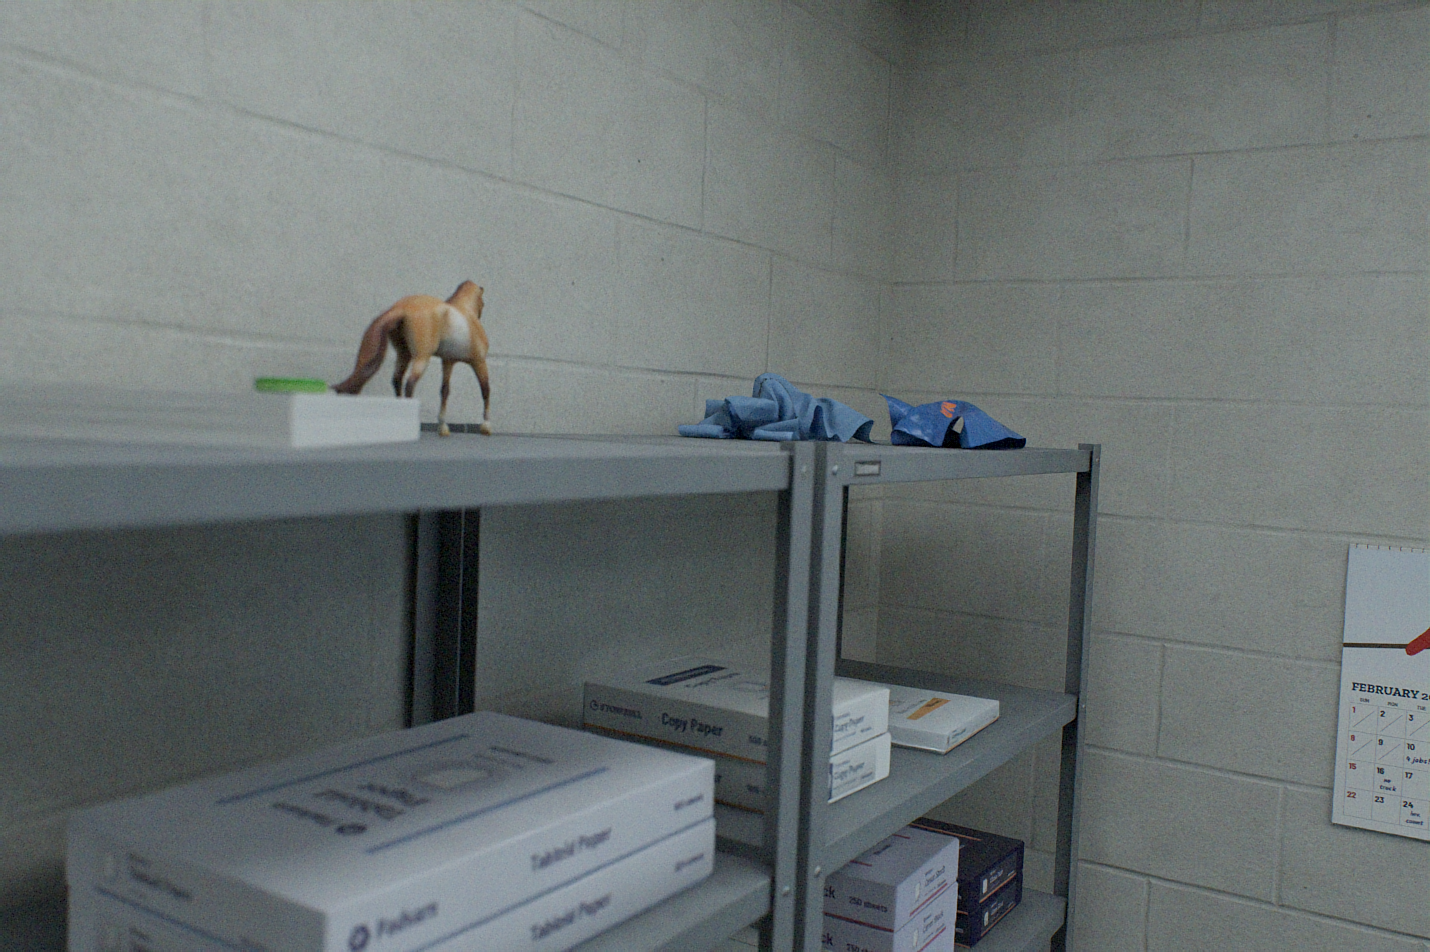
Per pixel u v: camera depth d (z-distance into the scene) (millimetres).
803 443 1099
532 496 806
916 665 2343
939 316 2306
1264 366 2008
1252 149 2012
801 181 2032
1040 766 2218
